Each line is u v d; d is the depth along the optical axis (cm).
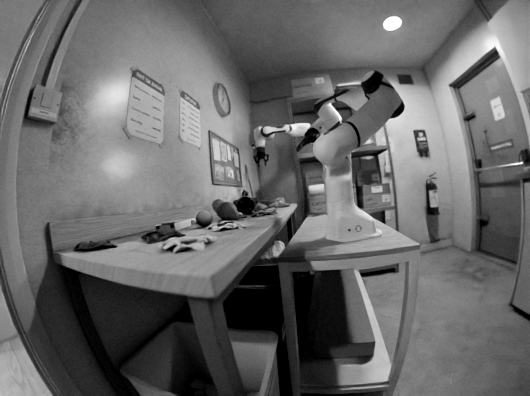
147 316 54.0
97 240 40.9
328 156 63.4
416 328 85.4
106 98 46.1
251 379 54.1
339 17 131.5
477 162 140.1
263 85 240.0
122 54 49.3
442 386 38.9
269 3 116.3
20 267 17.8
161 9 65.4
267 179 240.4
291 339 56.7
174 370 50.2
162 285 19.5
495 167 111.5
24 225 21.2
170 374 47.6
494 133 110.7
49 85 24.5
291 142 234.0
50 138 28.6
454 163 179.6
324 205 188.8
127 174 56.5
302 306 146.1
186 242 33.8
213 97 130.4
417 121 200.4
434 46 143.8
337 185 68.5
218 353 19.8
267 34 155.5
